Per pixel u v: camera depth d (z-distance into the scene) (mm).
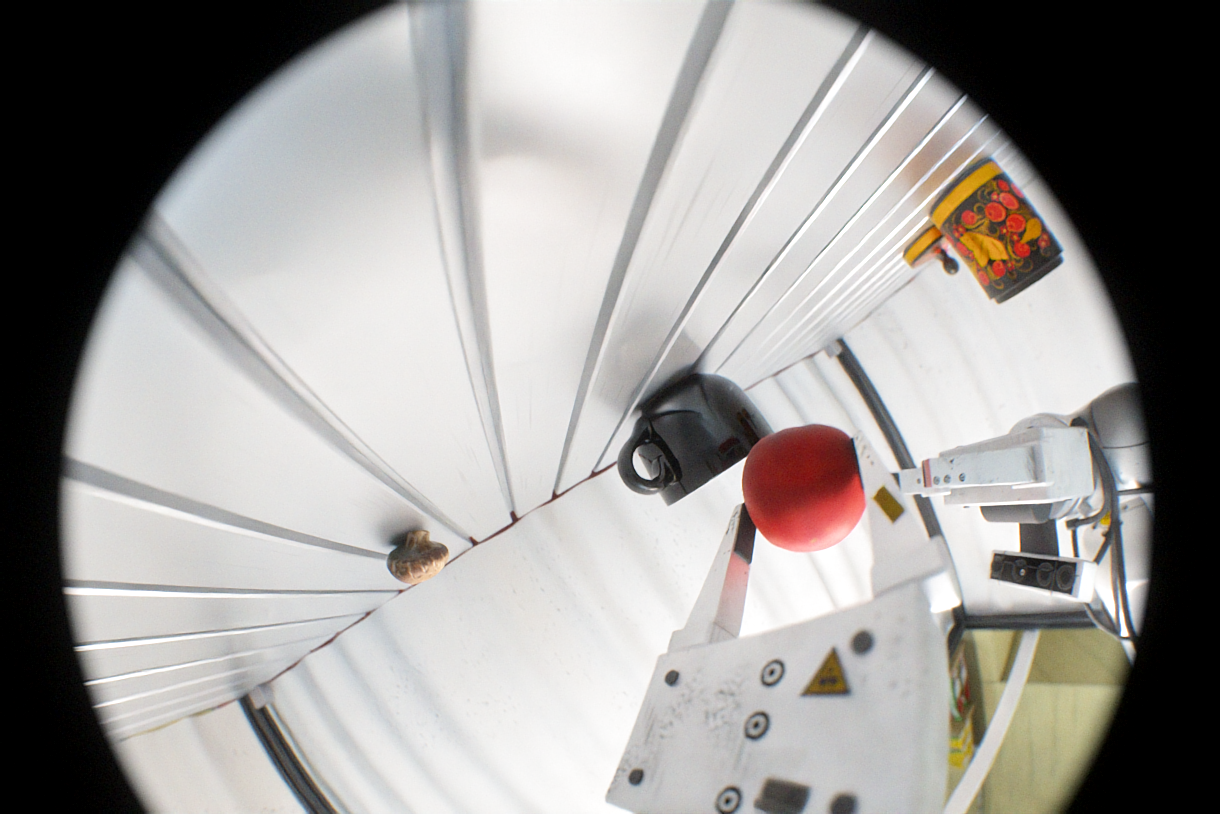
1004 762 733
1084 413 91
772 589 530
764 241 136
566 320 129
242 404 58
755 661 95
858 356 615
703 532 515
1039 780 534
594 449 359
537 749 416
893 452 622
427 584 435
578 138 53
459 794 376
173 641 94
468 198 59
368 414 104
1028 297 230
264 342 52
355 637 394
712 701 98
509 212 67
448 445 166
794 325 328
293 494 106
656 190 82
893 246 211
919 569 70
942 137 66
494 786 395
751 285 181
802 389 619
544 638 447
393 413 114
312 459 100
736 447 265
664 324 179
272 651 242
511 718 419
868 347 589
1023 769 626
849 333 606
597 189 72
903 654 56
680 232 107
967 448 152
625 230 105
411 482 174
